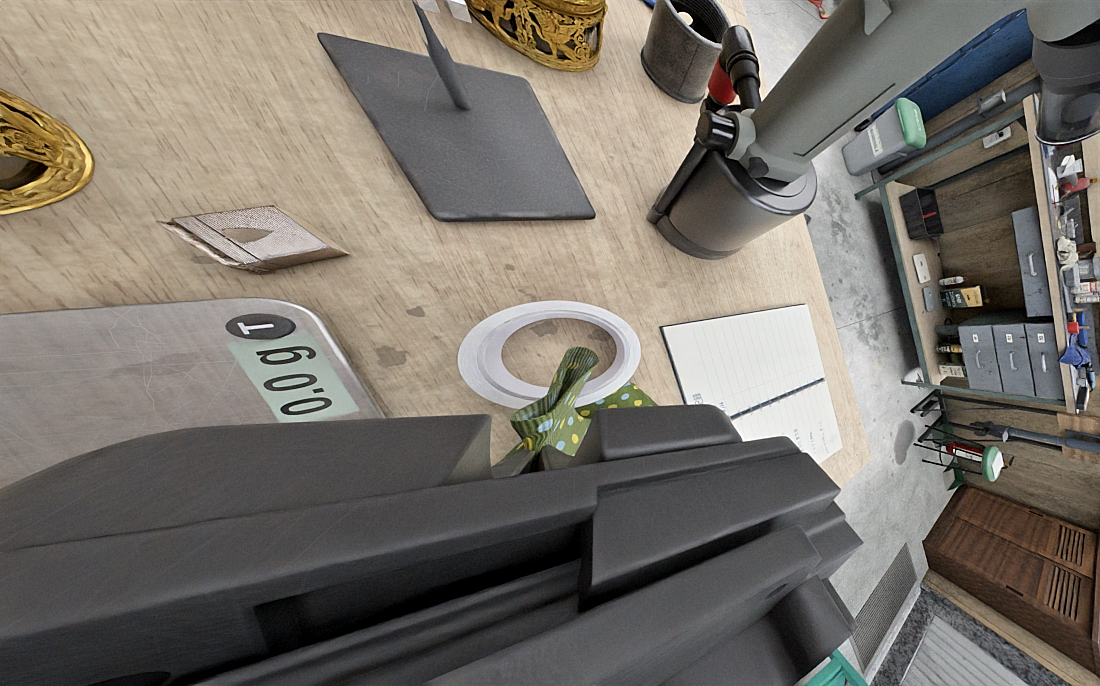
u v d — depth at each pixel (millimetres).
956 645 1660
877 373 1810
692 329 276
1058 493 1999
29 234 113
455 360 183
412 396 171
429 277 178
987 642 1641
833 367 415
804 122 138
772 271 354
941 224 1792
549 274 216
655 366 260
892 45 102
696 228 235
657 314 264
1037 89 1297
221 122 139
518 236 206
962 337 1579
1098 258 1362
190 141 134
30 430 104
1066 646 1479
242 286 140
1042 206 1143
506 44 207
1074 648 1450
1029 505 2181
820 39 112
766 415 325
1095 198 1387
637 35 267
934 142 1654
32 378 105
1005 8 94
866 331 1762
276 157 148
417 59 171
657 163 272
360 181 164
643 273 258
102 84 123
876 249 1891
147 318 118
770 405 330
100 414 111
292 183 150
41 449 105
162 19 132
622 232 249
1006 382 1490
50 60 117
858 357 1694
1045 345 1313
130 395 115
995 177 1669
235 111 142
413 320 173
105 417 112
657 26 232
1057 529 1942
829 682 1093
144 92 128
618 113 253
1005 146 1591
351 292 160
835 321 1579
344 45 155
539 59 217
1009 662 1544
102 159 122
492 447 191
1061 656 1501
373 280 165
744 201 183
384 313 166
